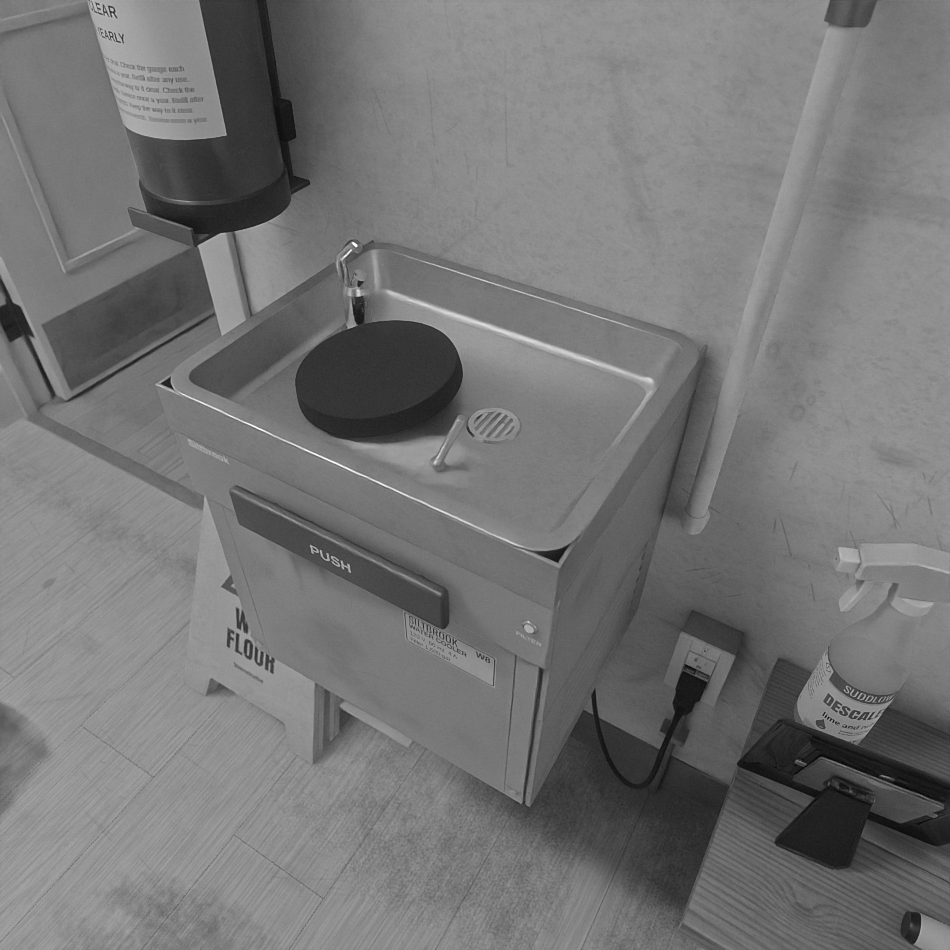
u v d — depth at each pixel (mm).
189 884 1153
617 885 1161
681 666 984
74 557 1606
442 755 864
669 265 708
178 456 1835
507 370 771
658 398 666
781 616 903
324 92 792
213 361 705
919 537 744
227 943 1097
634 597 949
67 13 1601
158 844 1194
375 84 755
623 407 731
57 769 1277
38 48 1585
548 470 666
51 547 1625
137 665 1422
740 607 929
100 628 1480
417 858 1185
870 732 863
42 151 1672
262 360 752
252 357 741
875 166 574
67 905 1130
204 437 688
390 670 800
